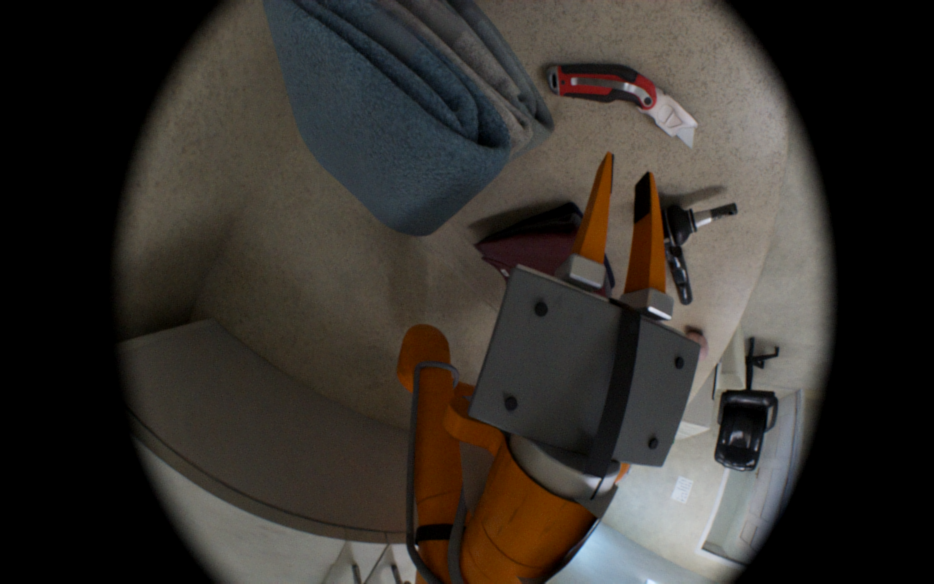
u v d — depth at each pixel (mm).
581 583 629
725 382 829
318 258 346
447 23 88
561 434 78
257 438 137
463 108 104
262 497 86
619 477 232
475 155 114
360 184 192
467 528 94
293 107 116
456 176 129
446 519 123
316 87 89
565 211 265
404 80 85
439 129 99
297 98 101
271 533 70
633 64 87
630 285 102
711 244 151
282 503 99
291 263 312
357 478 214
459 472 167
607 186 95
